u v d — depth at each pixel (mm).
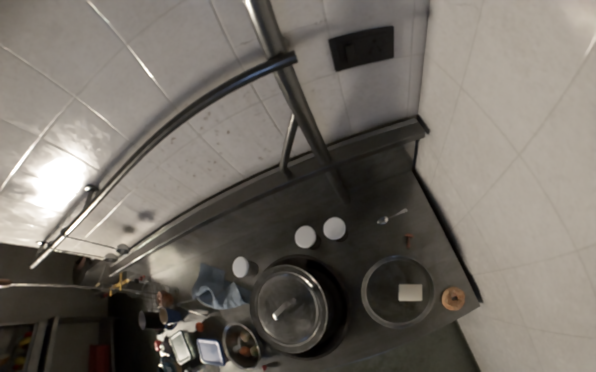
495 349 693
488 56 290
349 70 441
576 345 246
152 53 148
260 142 499
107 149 177
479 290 701
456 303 665
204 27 190
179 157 370
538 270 356
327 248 787
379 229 822
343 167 709
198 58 230
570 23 129
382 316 675
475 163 474
